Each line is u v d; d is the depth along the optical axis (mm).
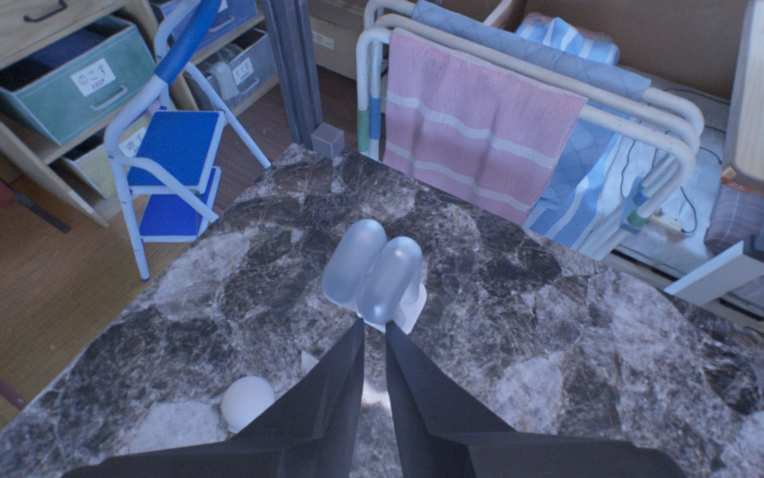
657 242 1093
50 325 1265
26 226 1457
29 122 1171
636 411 434
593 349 470
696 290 975
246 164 1671
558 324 485
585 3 1512
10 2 944
